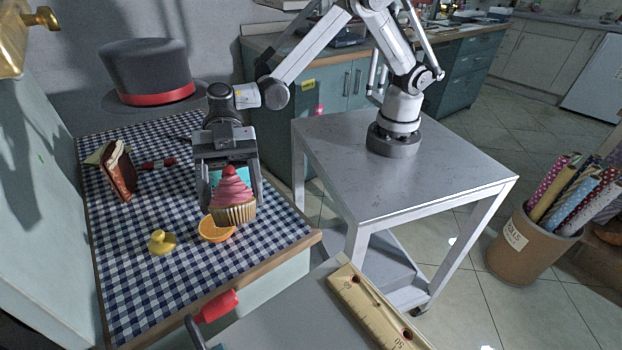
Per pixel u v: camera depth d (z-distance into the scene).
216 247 0.537
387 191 0.649
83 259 0.464
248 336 0.362
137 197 0.635
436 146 0.819
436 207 0.655
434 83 2.508
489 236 1.664
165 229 0.566
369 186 0.660
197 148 0.400
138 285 0.470
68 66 1.275
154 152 0.779
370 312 0.378
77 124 1.412
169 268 0.497
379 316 0.375
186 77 0.744
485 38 2.412
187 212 0.605
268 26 1.748
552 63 3.154
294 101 1.441
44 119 0.614
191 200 0.635
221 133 0.395
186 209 0.612
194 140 0.406
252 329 0.369
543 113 3.132
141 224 0.574
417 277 1.185
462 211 1.823
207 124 0.435
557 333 1.236
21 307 0.279
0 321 1.173
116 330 0.414
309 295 0.410
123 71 0.645
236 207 0.343
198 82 0.860
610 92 2.845
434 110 2.608
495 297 1.358
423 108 2.695
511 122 2.911
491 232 1.690
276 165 1.963
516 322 1.267
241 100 0.496
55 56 1.231
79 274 0.421
